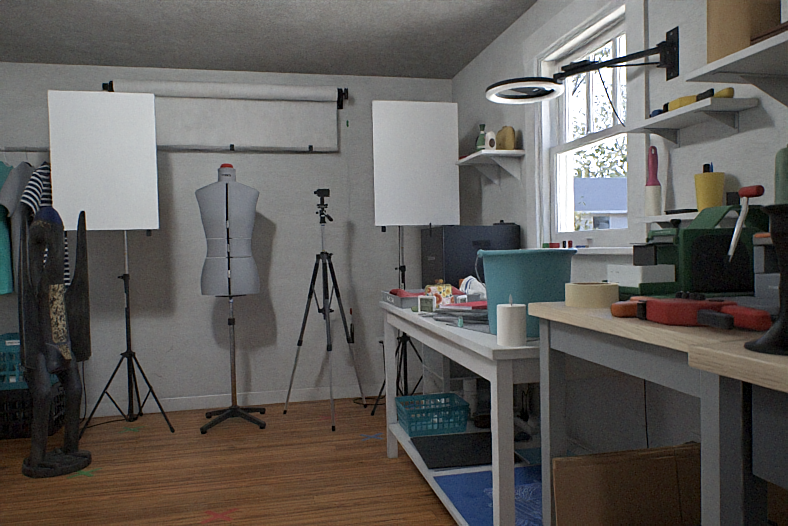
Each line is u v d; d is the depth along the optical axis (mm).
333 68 3945
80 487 2667
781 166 735
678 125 1911
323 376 4126
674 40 1972
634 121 2171
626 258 2276
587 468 1351
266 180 4012
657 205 1991
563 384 1394
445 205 3496
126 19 3041
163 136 3803
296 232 4062
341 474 2749
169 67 3843
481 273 3084
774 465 717
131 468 2889
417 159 3453
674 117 1786
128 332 3505
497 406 1536
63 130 3048
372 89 4148
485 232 3083
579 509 1337
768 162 1628
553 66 2956
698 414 1921
